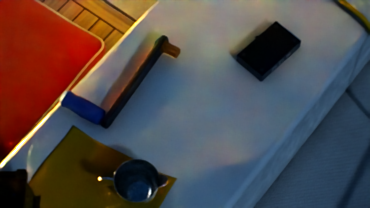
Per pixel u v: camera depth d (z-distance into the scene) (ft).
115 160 4.974
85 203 4.847
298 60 5.281
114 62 5.310
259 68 5.166
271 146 4.997
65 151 5.011
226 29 5.410
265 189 5.629
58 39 6.167
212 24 5.432
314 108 5.412
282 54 5.211
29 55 6.106
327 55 5.294
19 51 6.126
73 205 4.843
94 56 6.131
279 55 5.208
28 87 5.974
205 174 4.918
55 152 5.010
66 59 6.082
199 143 5.017
